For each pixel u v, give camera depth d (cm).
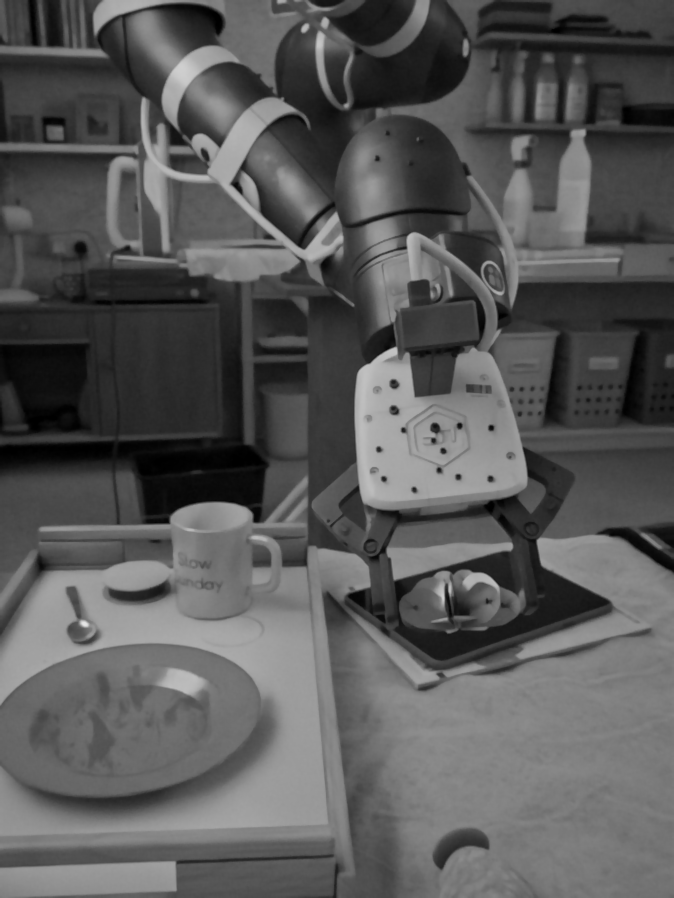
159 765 62.7
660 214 372.7
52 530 94.7
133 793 57.4
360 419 53.5
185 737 66.0
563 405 355.2
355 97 118.4
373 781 66.8
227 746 62.8
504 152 353.9
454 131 348.1
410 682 81.4
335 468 143.8
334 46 115.1
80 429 322.9
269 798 60.1
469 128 343.3
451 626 51.8
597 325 374.1
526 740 72.1
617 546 109.7
